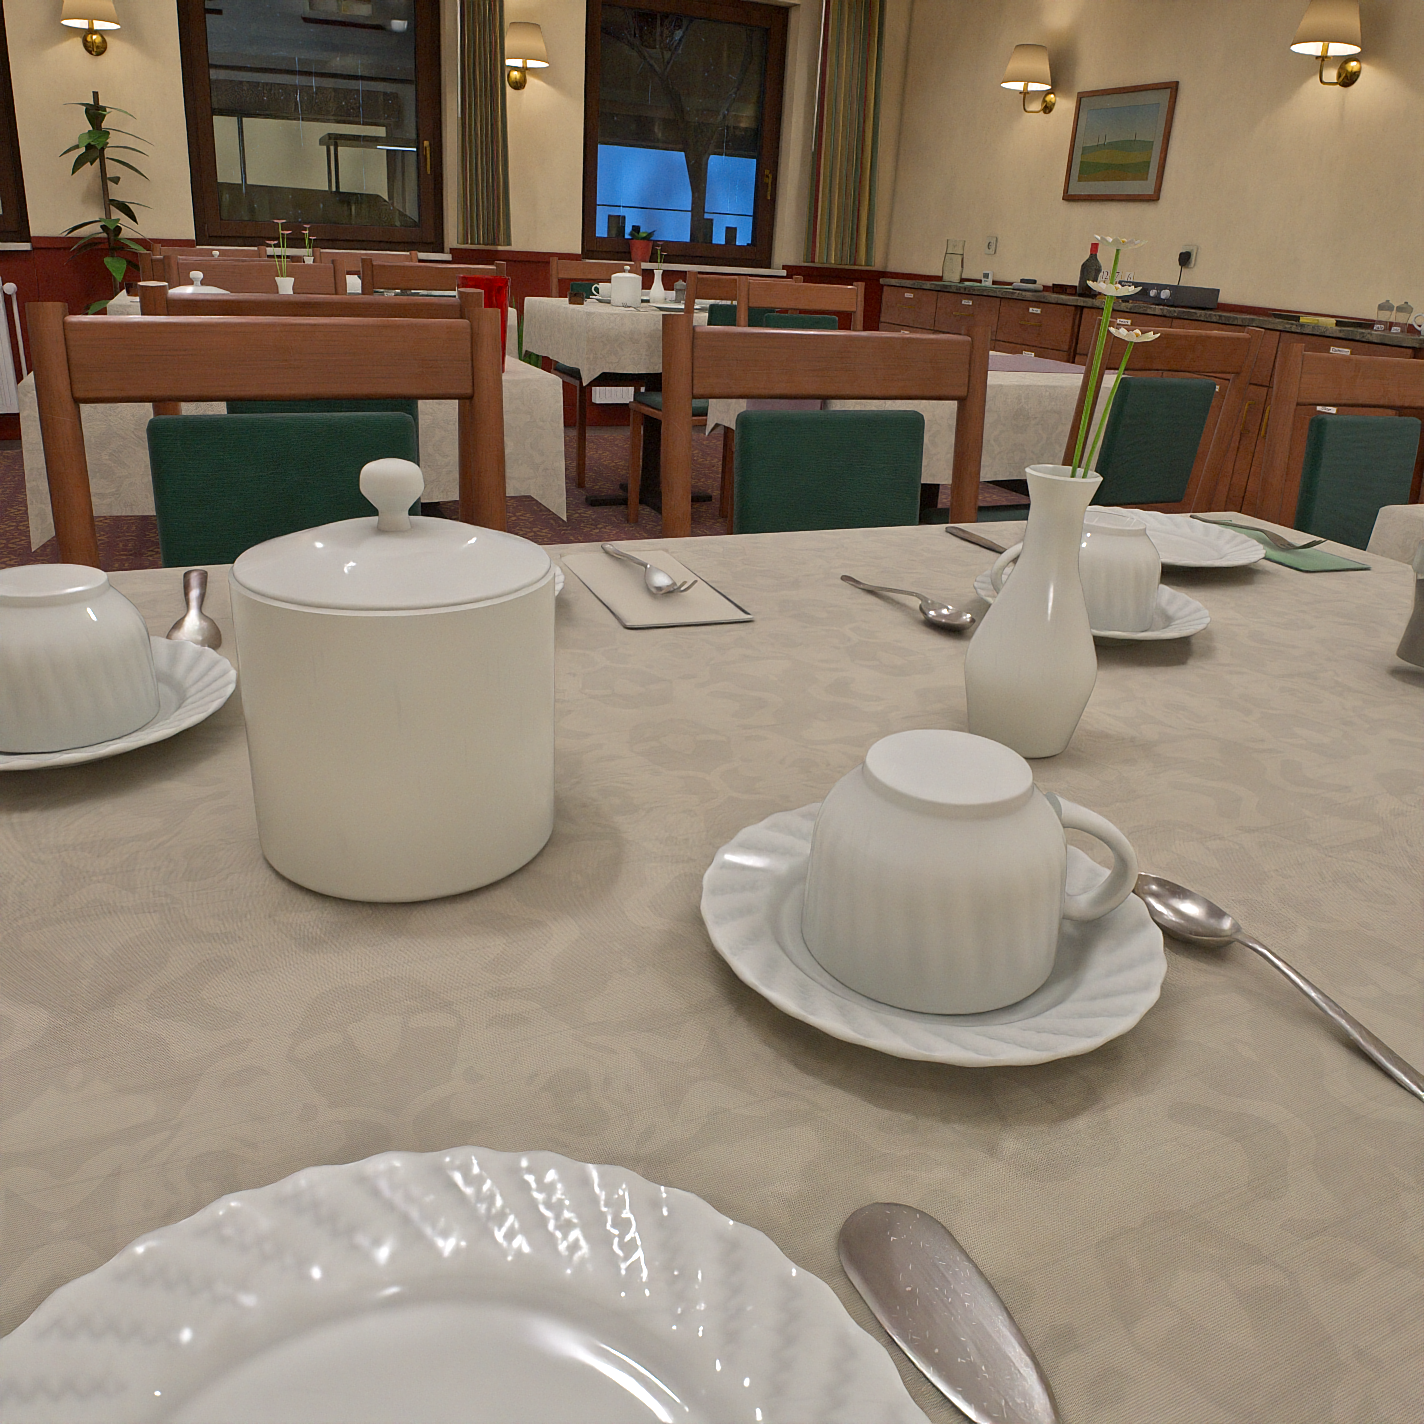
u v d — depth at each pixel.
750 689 0.574
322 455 1.014
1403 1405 0.218
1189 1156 0.284
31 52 4.458
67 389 0.921
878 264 6.460
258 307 1.308
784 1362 0.208
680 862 0.410
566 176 5.564
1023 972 0.323
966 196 5.729
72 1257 0.235
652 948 0.359
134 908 0.360
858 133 5.903
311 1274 0.221
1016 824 0.316
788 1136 0.285
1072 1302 0.241
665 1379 0.210
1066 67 4.954
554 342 3.970
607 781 0.467
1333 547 0.979
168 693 0.504
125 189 4.801
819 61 5.646
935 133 5.897
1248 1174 0.279
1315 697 0.613
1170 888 0.396
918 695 0.579
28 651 0.427
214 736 0.485
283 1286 0.217
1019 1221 0.262
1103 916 0.363
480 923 0.366
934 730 0.356
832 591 0.748
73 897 0.363
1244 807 0.478
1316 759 0.531
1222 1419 0.215
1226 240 4.293
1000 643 0.497
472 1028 0.317
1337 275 3.875
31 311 0.894
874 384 1.225
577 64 5.376
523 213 5.549
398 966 0.341
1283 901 0.406
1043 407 2.240
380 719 0.341
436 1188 0.239
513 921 0.368
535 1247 0.230
